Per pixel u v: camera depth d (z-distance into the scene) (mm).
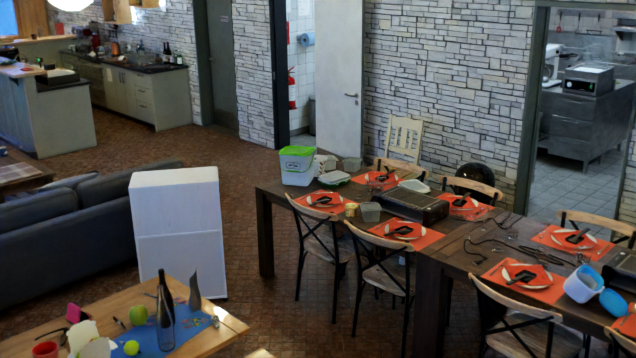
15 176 5823
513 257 3432
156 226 4129
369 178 4610
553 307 2958
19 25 11830
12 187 5728
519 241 3619
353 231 3671
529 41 5015
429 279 3502
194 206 4129
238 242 5359
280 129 7798
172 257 4234
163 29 9105
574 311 2909
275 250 5203
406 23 5878
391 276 3644
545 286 3085
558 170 6972
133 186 4025
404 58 5987
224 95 8738
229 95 8649
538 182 6622
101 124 9199
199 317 2953
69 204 4586
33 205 4408
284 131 7874
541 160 7312
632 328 2770
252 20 7560
